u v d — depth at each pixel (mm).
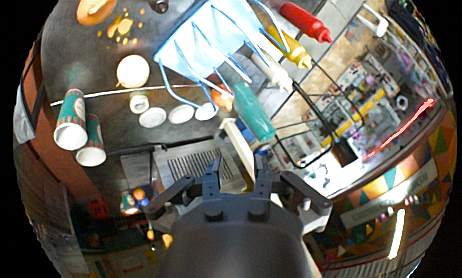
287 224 90
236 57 490
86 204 2637
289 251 54
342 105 3489
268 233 60
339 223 3652
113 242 4005
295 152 5203
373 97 2834
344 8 1512
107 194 810
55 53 165
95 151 381
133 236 4523
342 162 5928
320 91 3610
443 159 1255
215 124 777
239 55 488
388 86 2685
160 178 632
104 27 218
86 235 2200
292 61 414
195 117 656
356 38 2080
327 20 1658
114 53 283
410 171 2114
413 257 1052
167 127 618
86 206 2710
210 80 526
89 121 349
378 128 4246
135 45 300
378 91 2701
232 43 414
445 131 1190
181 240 60
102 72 299
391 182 2519
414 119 3052
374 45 2793
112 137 492
